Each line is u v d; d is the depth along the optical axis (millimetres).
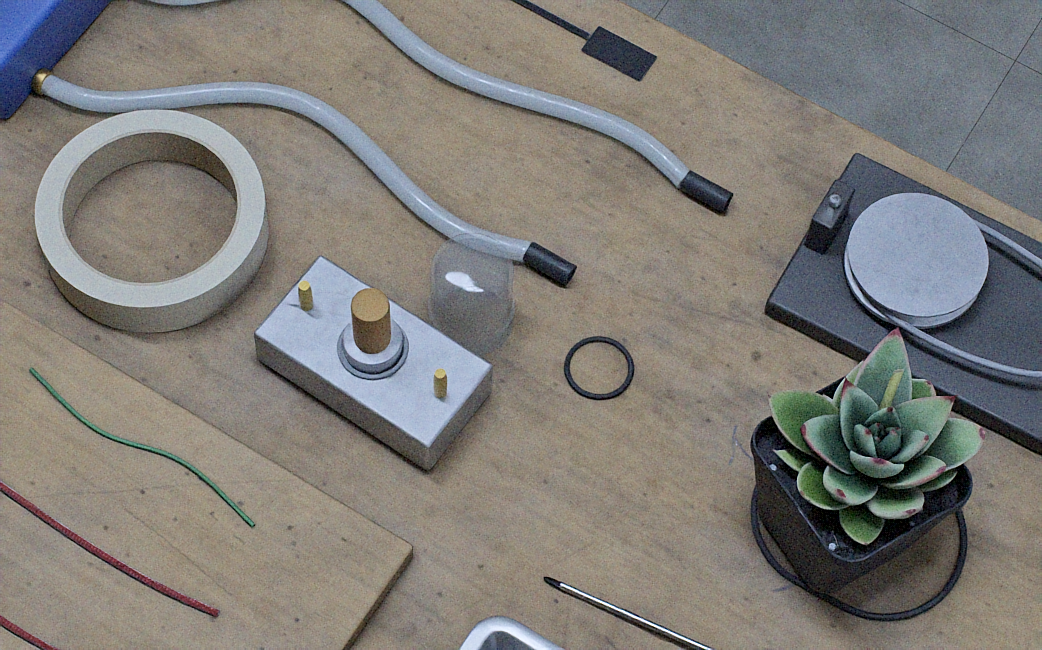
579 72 1050
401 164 1024
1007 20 2120
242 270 976
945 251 979
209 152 999
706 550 944
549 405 972
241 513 929
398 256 1003
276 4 1062
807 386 980
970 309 987
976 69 2094
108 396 953
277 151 1025
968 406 967
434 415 939
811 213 1020
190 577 918
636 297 997
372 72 1046
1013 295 991
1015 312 987
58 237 973
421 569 936
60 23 1023
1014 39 2111
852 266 974
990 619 934
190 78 1041
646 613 930
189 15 1057
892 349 897
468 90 1044
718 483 958
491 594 932
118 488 935
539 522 947
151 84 1039
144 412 951
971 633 931
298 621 911
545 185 1022
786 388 980
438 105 1039
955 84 2085
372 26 1058
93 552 919
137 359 975
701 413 973
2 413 948
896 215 986
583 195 1020
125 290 963
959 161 2047
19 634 902
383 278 997
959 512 953
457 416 945
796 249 1011
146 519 929
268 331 954
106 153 1002
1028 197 2033
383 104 1039
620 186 1023
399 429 937
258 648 905
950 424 890
